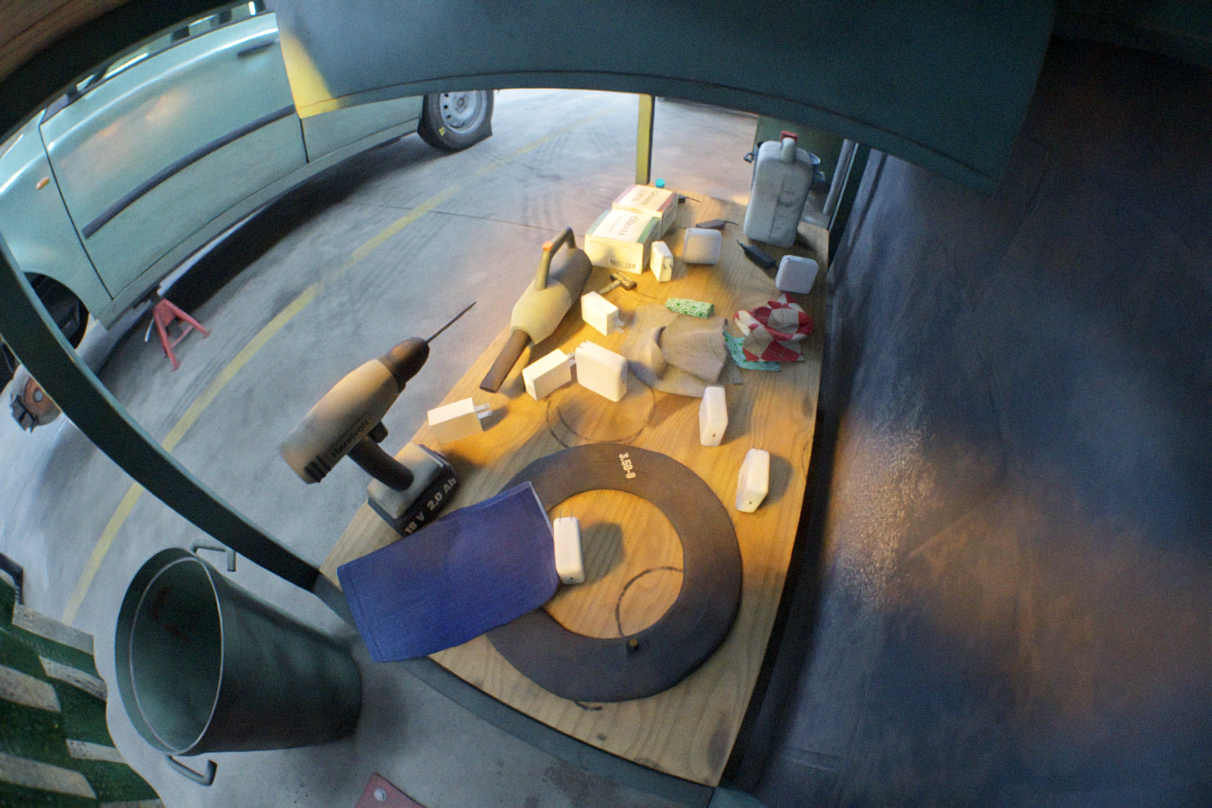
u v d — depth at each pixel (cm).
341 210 159.0
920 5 9.6
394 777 41.0
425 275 119.1
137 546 54.1
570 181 165.3
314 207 166.4
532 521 50.7
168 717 20.2
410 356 40.0
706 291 83.7
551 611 44.8
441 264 122.9
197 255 150.2
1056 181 18.8
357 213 154.6
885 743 21.8
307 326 104.7
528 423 61.7
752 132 240.9
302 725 33.4
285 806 31.8
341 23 18.7
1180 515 6.3
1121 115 9.3
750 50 15.0
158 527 59.0
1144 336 10.4
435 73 21.2
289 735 30.8
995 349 27.9
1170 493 7.3
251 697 25.7
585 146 199.6
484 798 41.2
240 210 101.7
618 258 85.4
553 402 64.3
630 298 81.2
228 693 22.3
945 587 25.3
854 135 16.0
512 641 41.6
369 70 21.9
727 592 45.9
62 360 11.1
